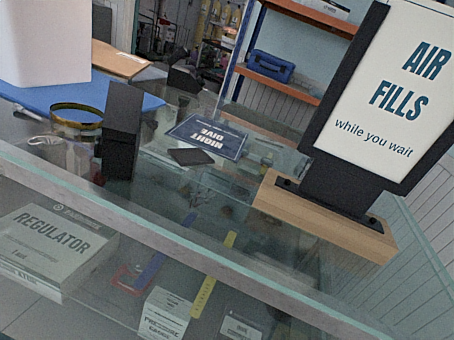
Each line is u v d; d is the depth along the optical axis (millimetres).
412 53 239
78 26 414
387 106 264
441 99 249
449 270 773
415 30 231
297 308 247
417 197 1078
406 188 294
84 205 263
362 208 321
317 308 240
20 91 362
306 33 1812
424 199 1027
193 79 645
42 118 324
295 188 335
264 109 2146
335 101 272
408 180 290
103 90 469
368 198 312
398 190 298
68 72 433
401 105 260
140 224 253
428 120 260
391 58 245
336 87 265
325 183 319
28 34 351
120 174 281
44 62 387
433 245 875
